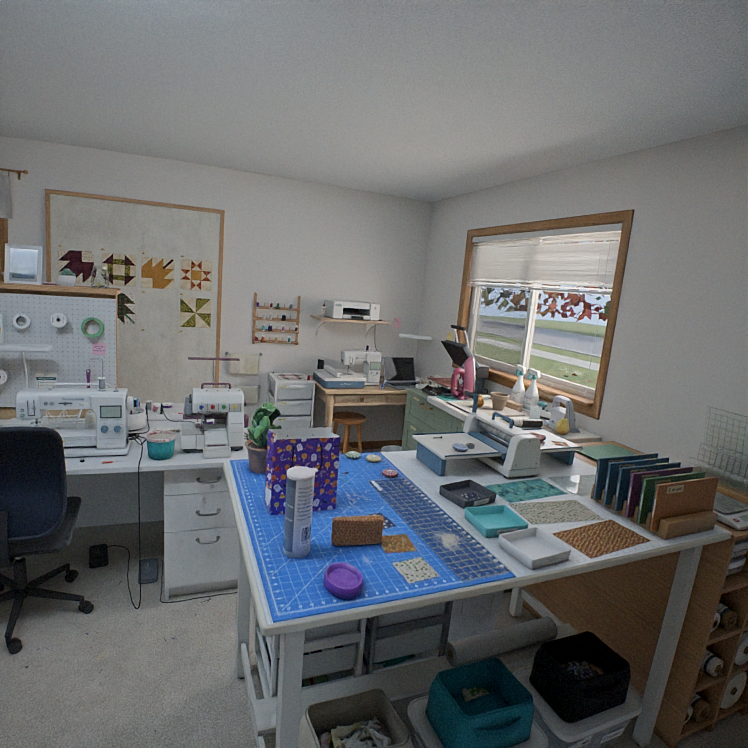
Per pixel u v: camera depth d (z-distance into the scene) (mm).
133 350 3742
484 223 3683
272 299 4099
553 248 3016
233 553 2355
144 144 3189
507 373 3469
